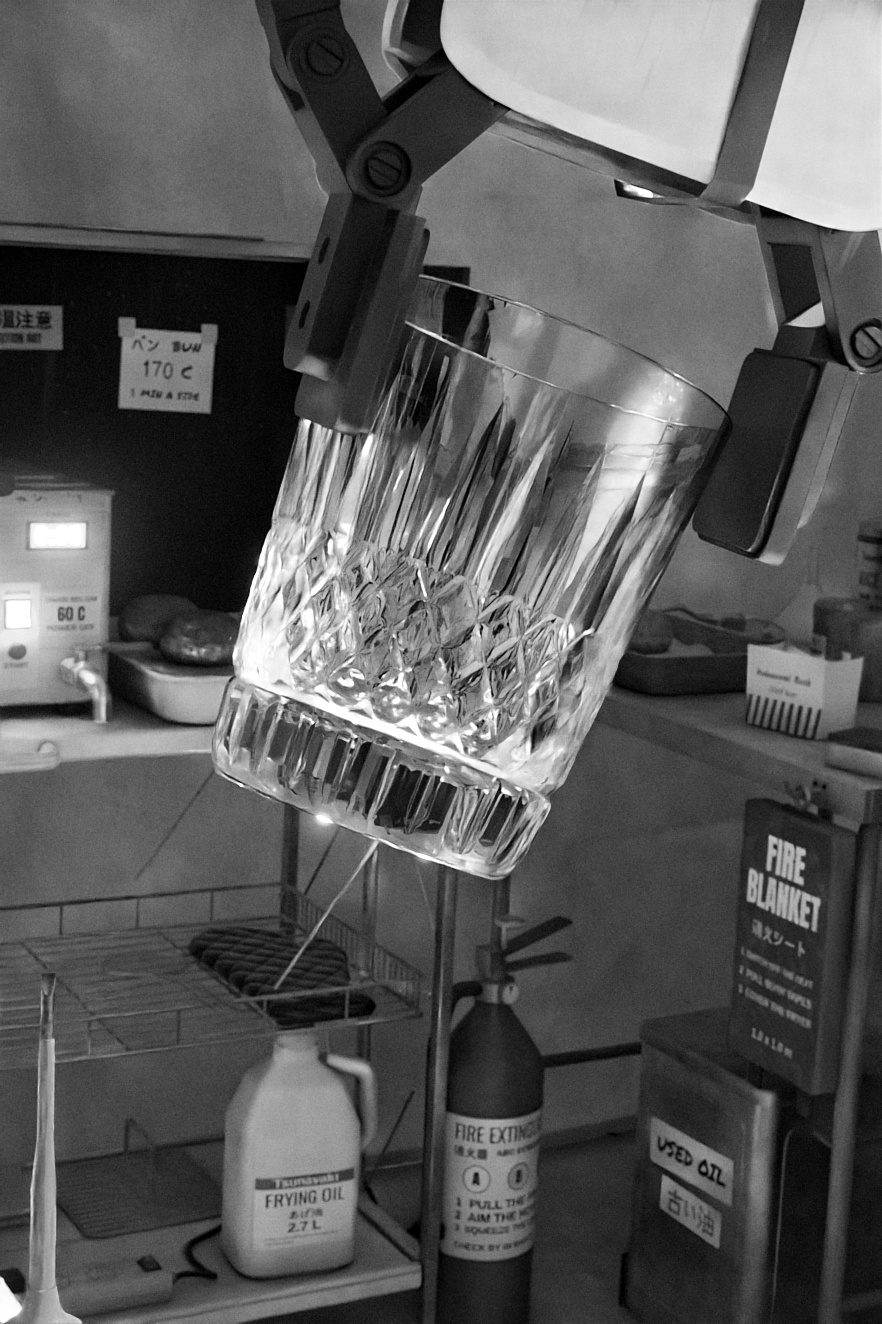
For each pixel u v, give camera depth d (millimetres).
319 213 2602
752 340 2910
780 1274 2254
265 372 2386
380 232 382
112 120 2460
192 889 2583
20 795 2469
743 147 386
